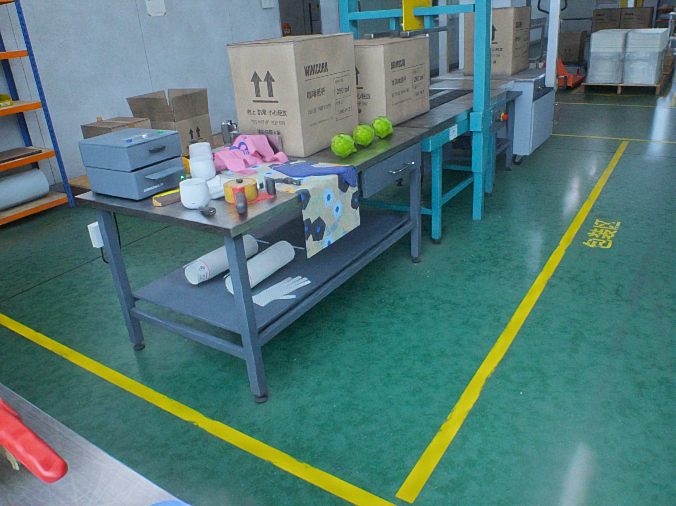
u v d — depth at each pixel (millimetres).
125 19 4534
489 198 3460
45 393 1915
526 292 2324
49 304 2559
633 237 2753
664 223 2887
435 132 2530
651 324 2023
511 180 3769
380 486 1435
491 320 2143
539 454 1489
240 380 1910
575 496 1349
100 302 2540
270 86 2065
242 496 1437
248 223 1517
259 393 1765
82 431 1716
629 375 1763
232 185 1647
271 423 1694
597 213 3091
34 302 2590
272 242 2422
